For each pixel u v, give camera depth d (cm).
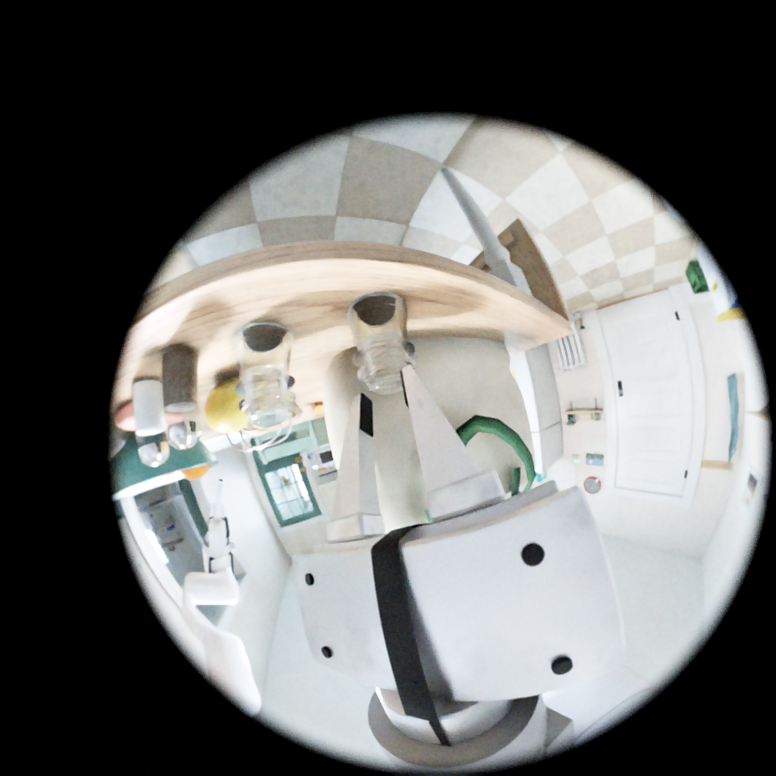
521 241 23.2
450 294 13.6
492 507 5.5
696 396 51.2
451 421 26.7
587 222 26.1
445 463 6.8
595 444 158.0
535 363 156.0
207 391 10.6
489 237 21.9
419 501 25.9
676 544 69.7
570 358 144.6
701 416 49.8
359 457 8.7
